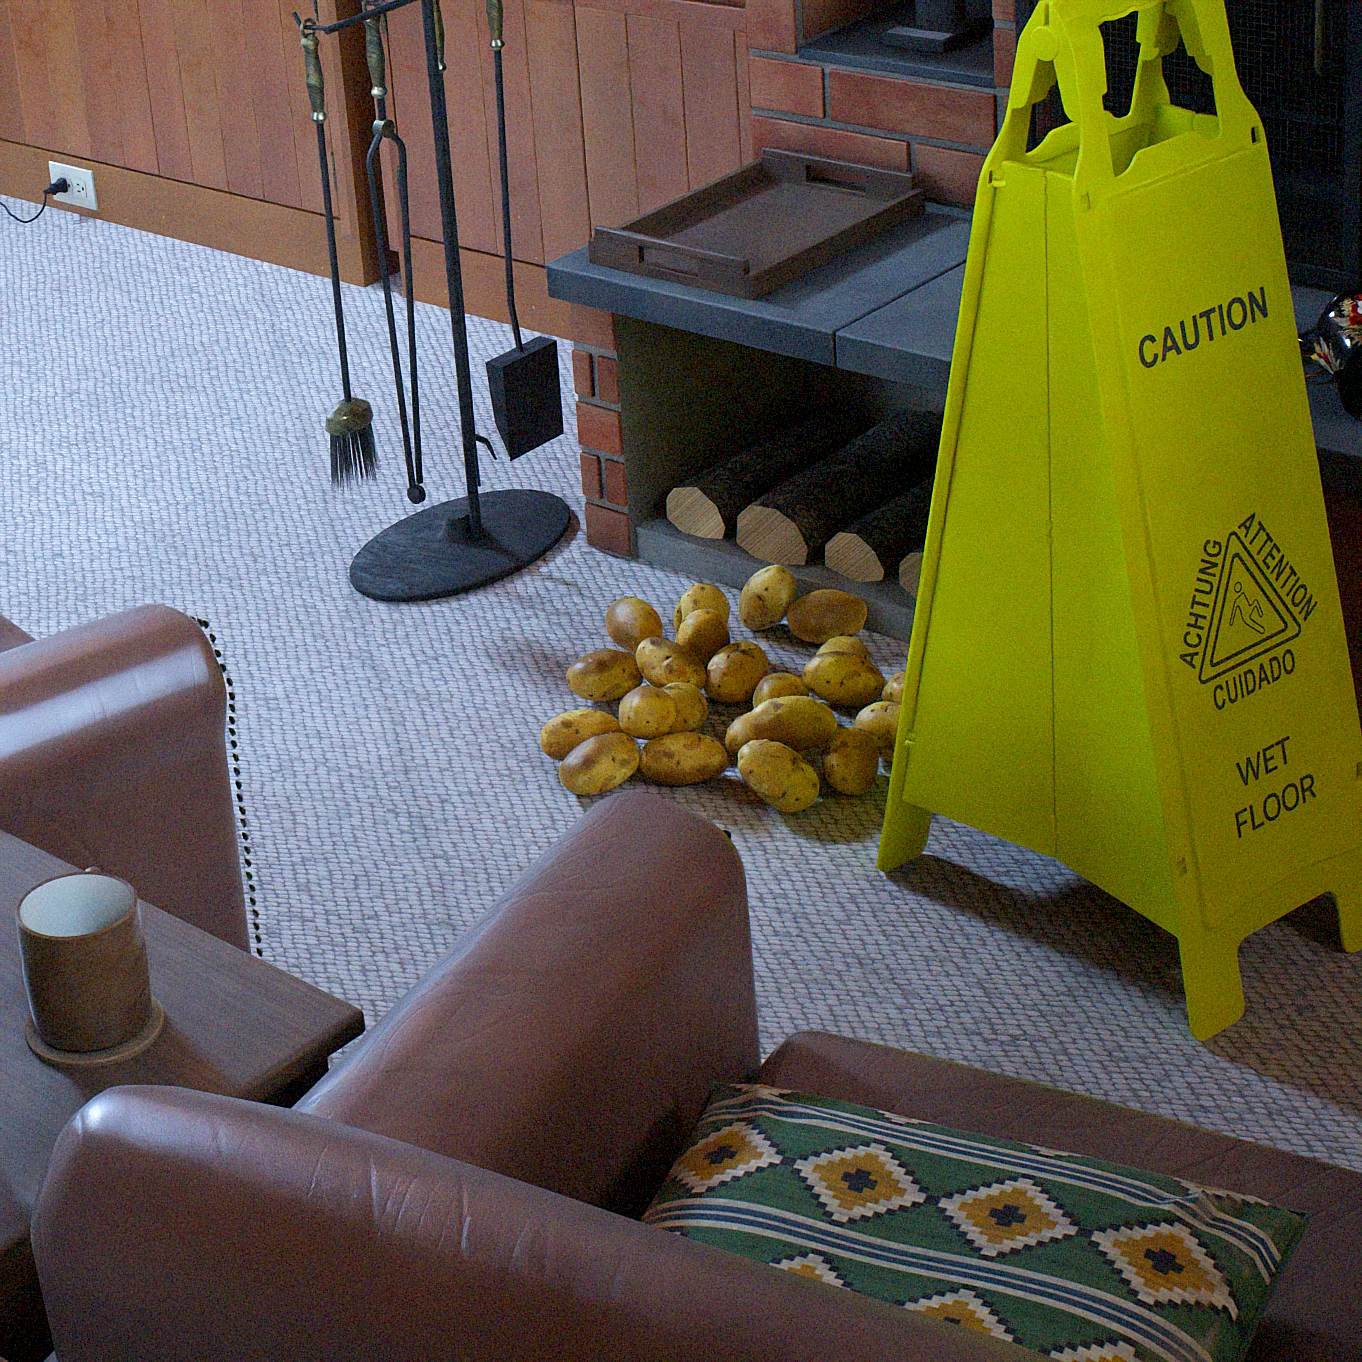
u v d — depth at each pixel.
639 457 3.797
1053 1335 1.699
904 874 3.094
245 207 5.002
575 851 2.093
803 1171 1.862
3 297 5.014
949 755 2.981
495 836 3.262
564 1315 1.317
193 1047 2.013
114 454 4.351
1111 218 2.623
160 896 2.534
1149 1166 1.975
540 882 2.063
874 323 3.418
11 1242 1.851
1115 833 2.820
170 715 2.470
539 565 3.850
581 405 3.793
